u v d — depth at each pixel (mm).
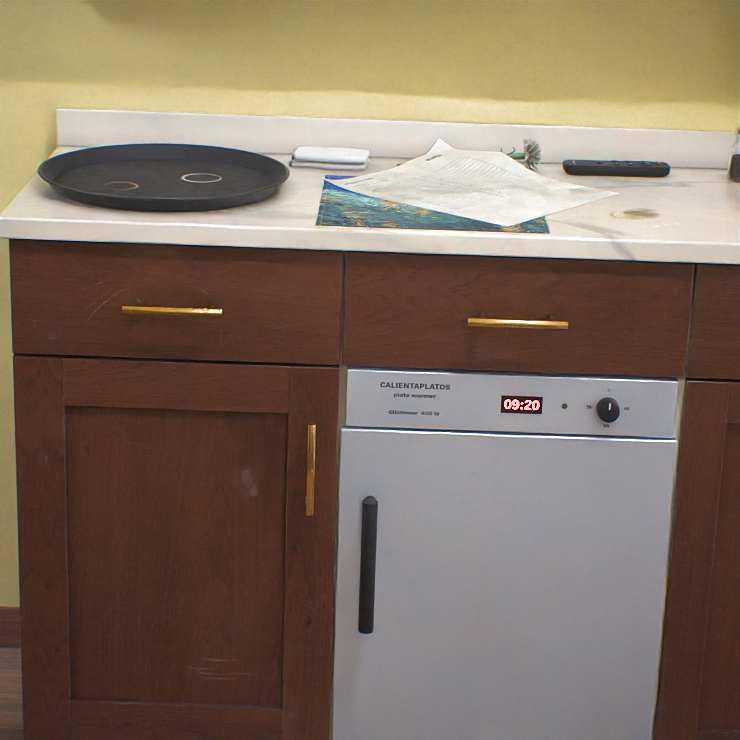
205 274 2580
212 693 2792
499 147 2976
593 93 2976
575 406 2630
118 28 2958
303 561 2713
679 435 2662
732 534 2695
